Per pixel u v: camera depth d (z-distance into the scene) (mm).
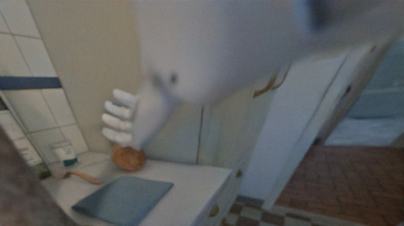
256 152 1255
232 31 51
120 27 257
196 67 66
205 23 53
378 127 3082
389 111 3693
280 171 1233
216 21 51
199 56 62
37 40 378
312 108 929
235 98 332
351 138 2770
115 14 250
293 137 1061
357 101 3880
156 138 353
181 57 65
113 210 210
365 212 1296
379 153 2149
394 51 3524
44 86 417
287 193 1658
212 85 72
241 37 52
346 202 1427
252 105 505
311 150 2551
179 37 59
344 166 1977
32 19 359
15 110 392
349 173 1826
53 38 360
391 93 3540
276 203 1543
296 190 1682
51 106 448
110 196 240
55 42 363
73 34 320
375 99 3710
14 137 306
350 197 1476
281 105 1002
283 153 1150
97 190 272
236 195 1463
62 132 495
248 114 504
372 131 2932
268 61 55
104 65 320
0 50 339
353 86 2143
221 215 1007
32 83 396
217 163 414
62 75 419
